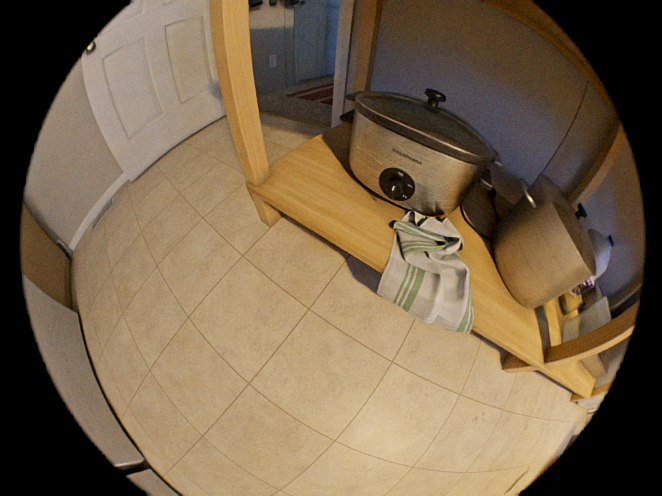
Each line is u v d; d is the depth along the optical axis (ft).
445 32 0.813
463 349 1.206
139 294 1.230
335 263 1.588
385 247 1.079
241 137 0.947
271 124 2.924
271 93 4.148
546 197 0.598
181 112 2.301
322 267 1.563
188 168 2.241
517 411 0.726
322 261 1.591
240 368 1.086
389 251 1.067
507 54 0.581
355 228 1.137
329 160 1.488
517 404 0.778
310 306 1.387
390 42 1.218
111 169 1.743
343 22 1.180
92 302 0.978
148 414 0.612
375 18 0.910
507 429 0.634
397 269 1.001
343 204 1.233
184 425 0.697
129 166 1.886
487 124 1.313
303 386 1.068
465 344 1.229
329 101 3.673
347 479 0.619
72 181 0.878
